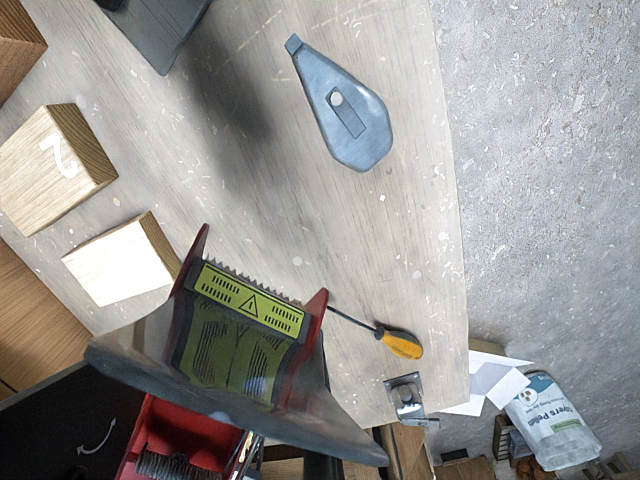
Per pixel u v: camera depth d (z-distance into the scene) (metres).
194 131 0.247
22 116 0.241
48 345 0.344
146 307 0.367
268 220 0.290
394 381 0.418
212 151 0.256
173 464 0.092
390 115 0.233
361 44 0.207
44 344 0.340
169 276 0.297
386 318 0.354
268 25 0.203
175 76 0.223
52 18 0.200
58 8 0.196
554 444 1.422
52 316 0.361
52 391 0.054
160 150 0.257
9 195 0.245
